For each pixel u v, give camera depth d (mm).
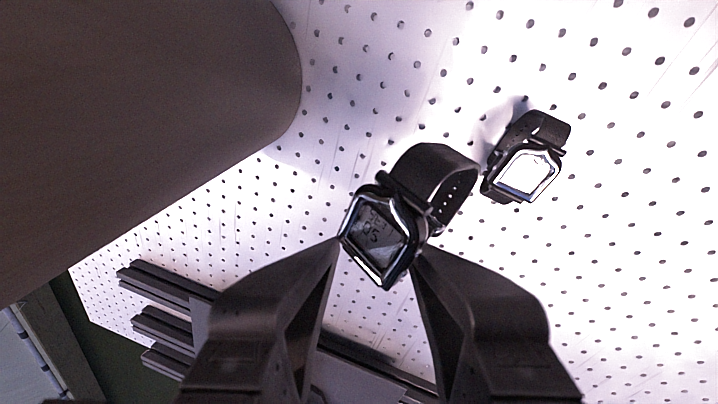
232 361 65
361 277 379
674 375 325
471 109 248
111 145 101
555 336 342
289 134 306
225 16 149
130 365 3017
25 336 2519
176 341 527
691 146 220
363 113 274
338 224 347
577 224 272
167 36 111
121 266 526
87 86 86
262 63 191
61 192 92
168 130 125
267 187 348
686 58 198
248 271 436
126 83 98
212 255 440
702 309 279
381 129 277
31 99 74
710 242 249
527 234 290
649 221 254
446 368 93
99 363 3240
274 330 68
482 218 294
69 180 92
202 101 139
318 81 271
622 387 353
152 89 109
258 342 69
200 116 142
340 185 320
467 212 295
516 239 295
